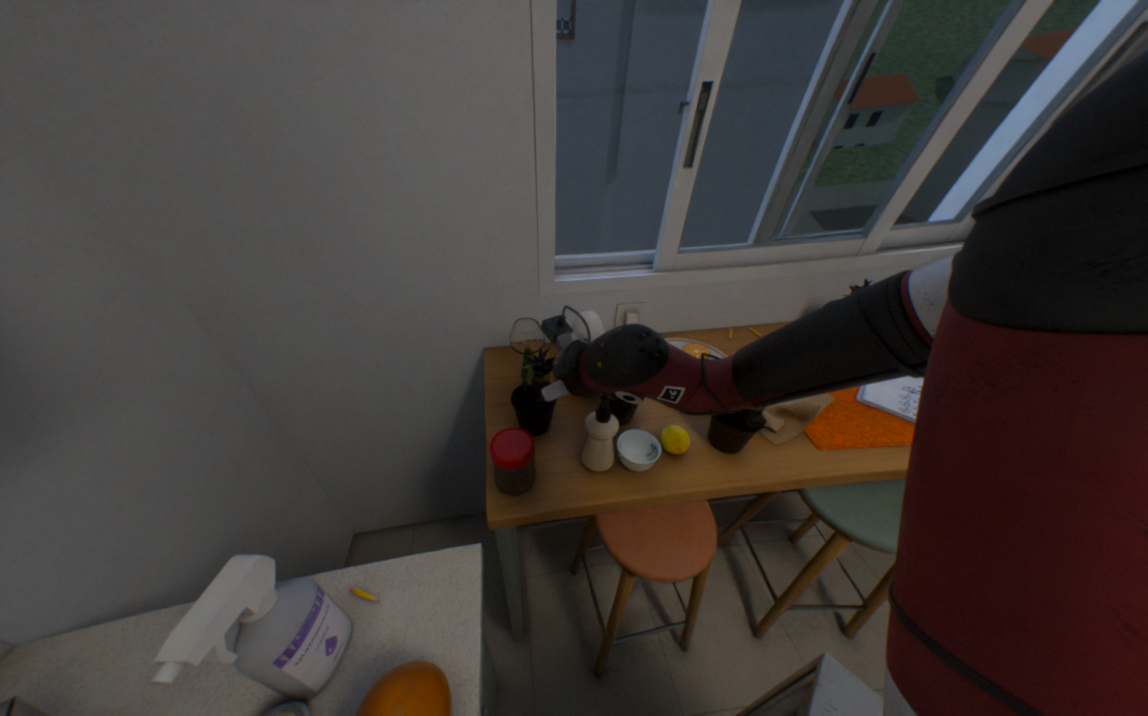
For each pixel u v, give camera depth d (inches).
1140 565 6.45
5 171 27.38
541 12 27.66
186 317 37.02
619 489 31.09
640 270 44.06
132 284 32.91
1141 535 6.42
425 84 29.11
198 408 37.14
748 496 62.56
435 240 36.14
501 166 33.07
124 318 31.97
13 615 25.67
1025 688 7.26
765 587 60.67
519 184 34.18
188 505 35.57
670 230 39.83
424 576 26.83
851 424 36.83
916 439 8.77
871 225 43.94
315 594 20.65
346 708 22.24
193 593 35.88
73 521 28.06
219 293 36.60
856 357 14.96
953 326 8.20
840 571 63.07
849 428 36.46
